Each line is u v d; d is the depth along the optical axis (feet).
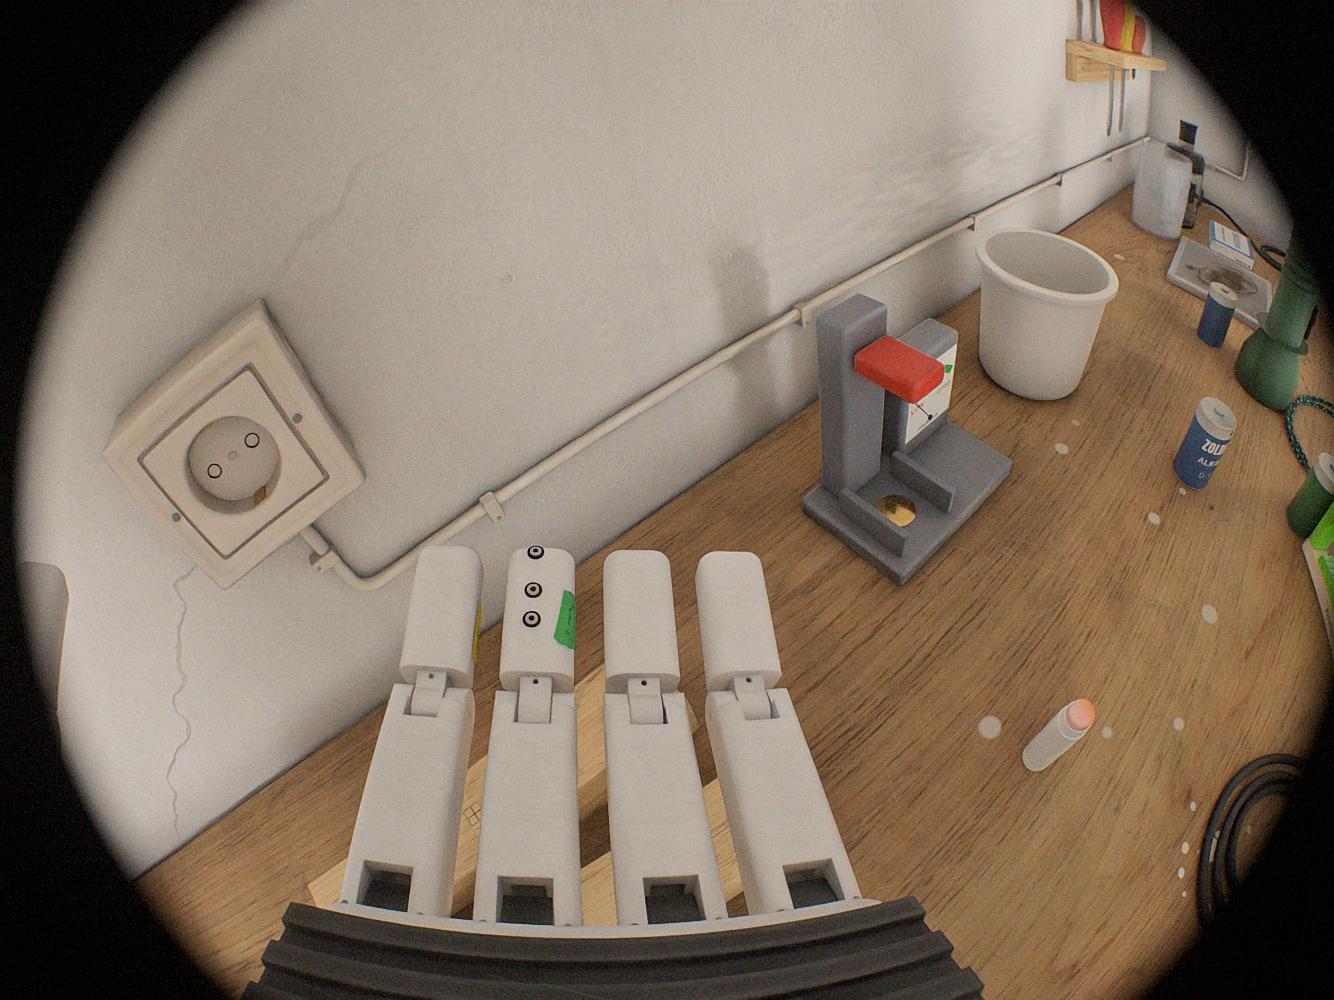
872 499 1.113
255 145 0.457
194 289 0.500
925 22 0.913
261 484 0.637
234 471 0.601
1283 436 1.009
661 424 1.144
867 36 0.868
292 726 0.933
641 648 0.359
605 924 0.632
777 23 0.760
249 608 0.767
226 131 0.420
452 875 0.240
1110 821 0.652
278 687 0.872
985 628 0.932
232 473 0.600
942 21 0.934
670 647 0.365
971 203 1.381
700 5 0.674
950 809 0.749
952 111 1.128
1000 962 0.566
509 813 0.253
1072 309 1.014
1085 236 1.797
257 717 0.866
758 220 1.002
